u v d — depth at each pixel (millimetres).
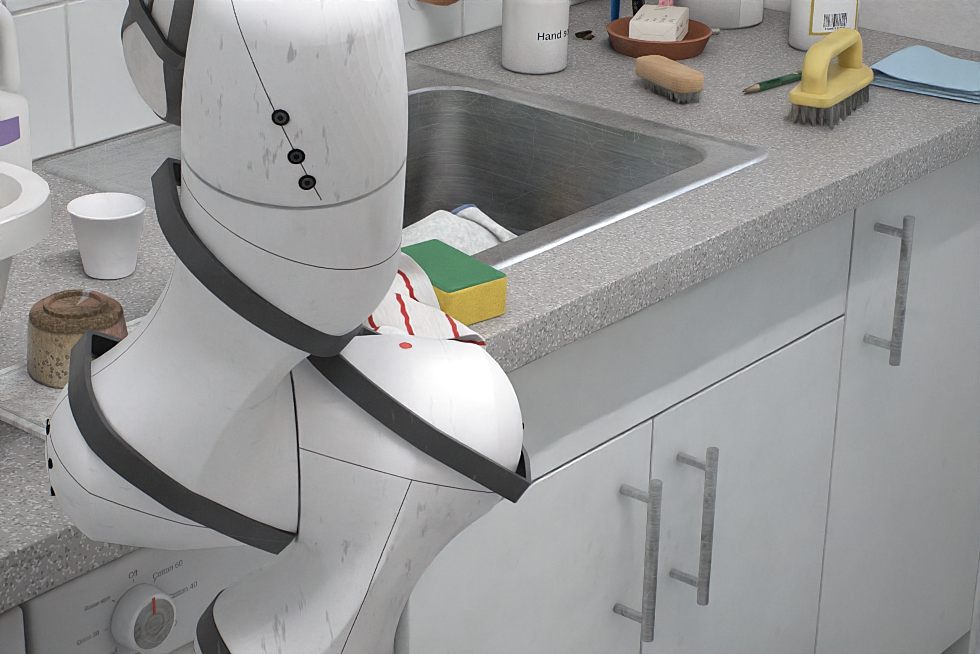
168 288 1099
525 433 1878
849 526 2433
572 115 2299
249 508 1126
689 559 2165
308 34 967
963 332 2535
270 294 1044
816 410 2295
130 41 1391
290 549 1228
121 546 1463
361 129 1001
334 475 1127
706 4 2633
